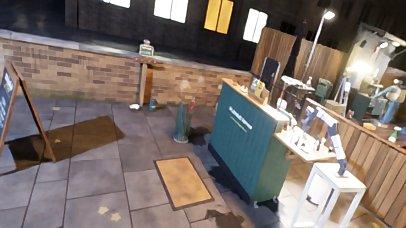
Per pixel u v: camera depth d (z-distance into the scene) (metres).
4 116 2.231
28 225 1.925
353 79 8.130
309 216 3.000
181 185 2.837
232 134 3.209
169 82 4.886
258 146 2.722
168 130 4.020
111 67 4.192
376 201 3.362
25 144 2.756
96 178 2.578
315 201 3.255
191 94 5.277
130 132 3.623
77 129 3.309
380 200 3.318
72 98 4.061
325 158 2.349
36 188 2.257
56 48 3.676
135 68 4.416
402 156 3.103
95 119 3.683
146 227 2.199
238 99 3.098
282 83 6.707
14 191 2.169
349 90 8.375
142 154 3.201
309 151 2.317
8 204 2.042
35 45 3.532
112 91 4.362
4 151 2.573
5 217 1.935
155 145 3.490
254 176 2.776
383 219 3.286
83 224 2.055
